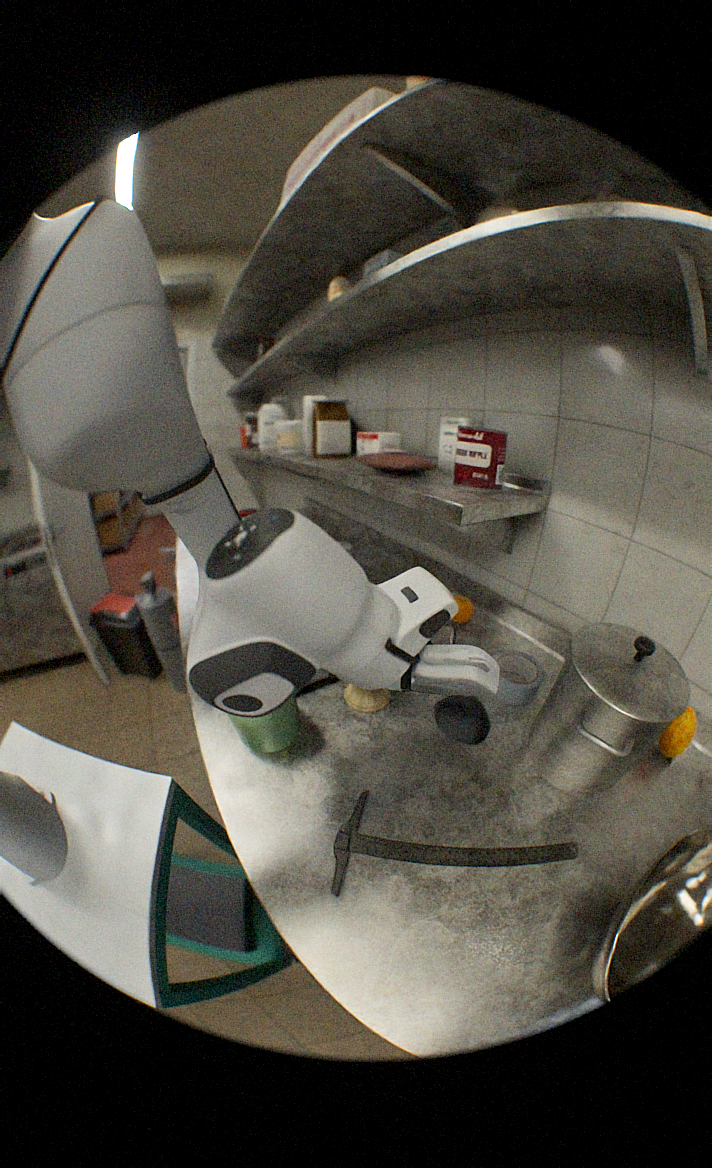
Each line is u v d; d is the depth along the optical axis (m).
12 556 0.987
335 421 0.937
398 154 0.197
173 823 0.251
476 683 0.265
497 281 0.361
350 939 0.151
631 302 0.249
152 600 1.247
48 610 1.200
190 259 1.248
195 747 1.170
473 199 0.332
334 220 0.498
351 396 1.100
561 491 0.547
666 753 0.286
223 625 0.188
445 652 0.267
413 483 0.565
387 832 0.291
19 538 1.283
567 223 0.139
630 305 0.260
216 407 2.014
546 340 0.454
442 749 0.413
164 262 1.136
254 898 0.483
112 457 0.106
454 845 0.268
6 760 0.157
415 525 0.972
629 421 0.379
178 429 0.138
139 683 1.462
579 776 0.288
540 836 0.257
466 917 0.171
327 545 0.202
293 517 0.194
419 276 0.394
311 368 1.074
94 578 1.604
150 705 1.336
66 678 1.301
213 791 0.316
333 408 0.927
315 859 0.251
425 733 0.442
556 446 0.528
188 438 0.160
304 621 0.191
